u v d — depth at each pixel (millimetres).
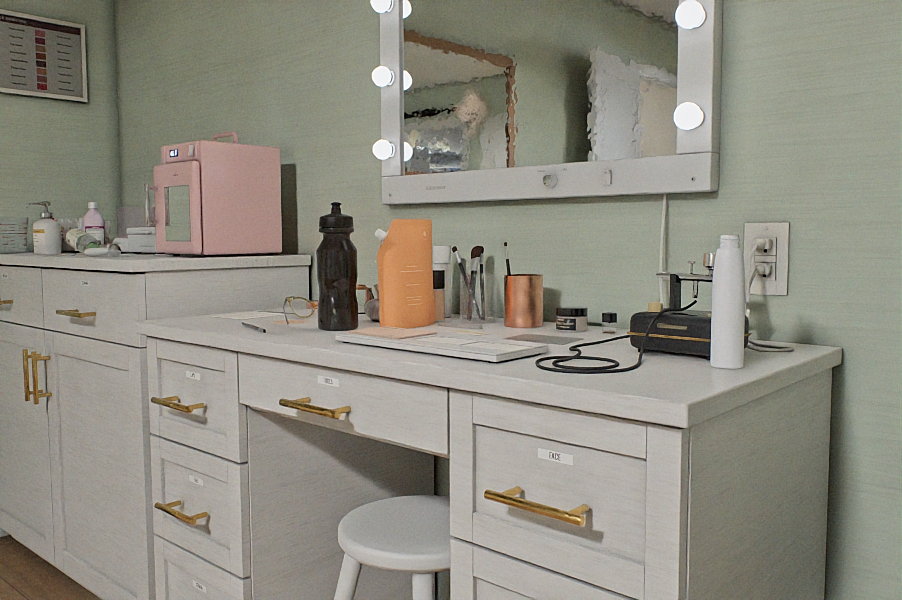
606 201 1441
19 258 2083
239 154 1873
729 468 909
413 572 1239
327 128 1960
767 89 1235
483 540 1010
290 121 2058
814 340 1211
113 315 1769
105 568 1901
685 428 822
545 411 931
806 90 1197
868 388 1164
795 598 1108
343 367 1150
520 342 1138
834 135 1174
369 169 1865
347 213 1929
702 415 819
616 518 884
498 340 1161
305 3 1987
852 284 1170
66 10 2562
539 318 1443
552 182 1461
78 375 1937
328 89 1948
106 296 1787
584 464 908
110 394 1823
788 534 1073
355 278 1413
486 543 1007
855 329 1171
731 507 919
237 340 1334
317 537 1522
